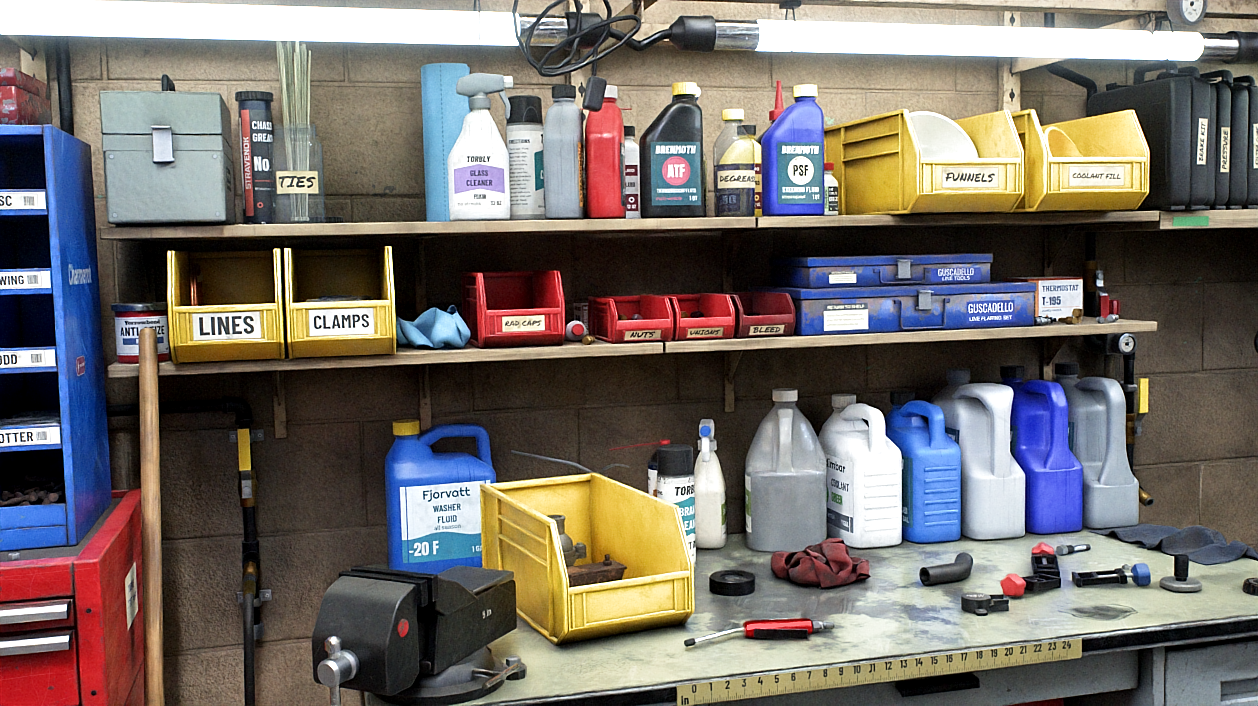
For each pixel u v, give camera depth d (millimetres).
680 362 2383
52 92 2060
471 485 2145
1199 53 2109
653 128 2039
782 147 2095
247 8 1706
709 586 2013
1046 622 1807
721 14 2351
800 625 1762
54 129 1623
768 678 1622
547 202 2014
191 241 2134
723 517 2293
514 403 2304
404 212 2225
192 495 2167
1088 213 2247
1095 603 1896
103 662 1543
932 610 1879
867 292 2150
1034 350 2584
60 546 1652
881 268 2190
